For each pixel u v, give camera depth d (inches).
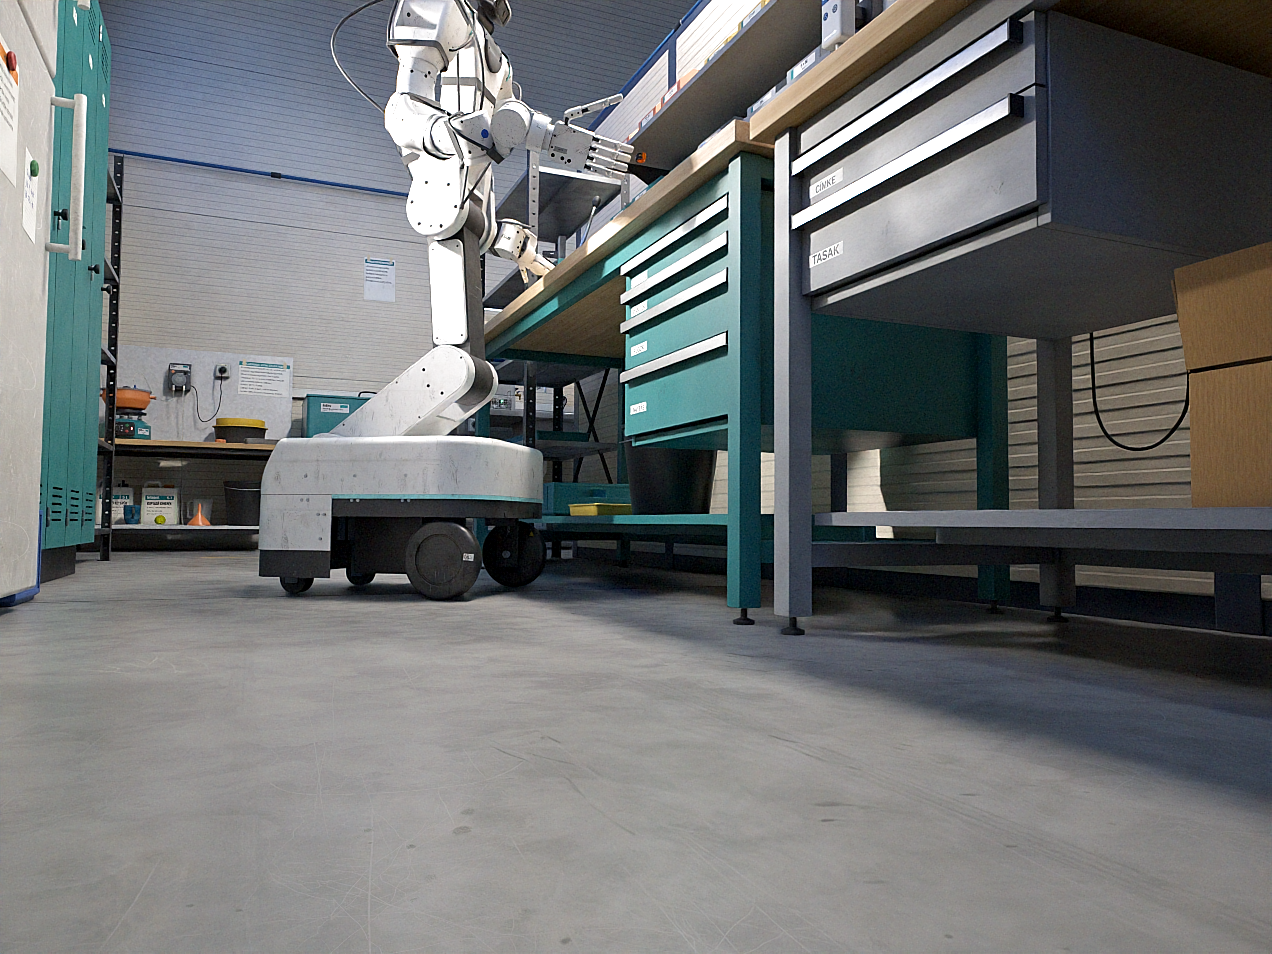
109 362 156.67
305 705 34.58
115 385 155.64
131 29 223.83
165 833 20.39
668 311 77.38
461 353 87.82
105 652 48.02
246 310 231.52
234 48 233.02
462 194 87.87
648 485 97.86
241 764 26.17
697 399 71.93
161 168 225.14
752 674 42.50
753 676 41.95
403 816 21.65
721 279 66.99
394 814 21.80
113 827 20.77
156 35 225.98
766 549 64.40
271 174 232.49
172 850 19.35
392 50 83.78
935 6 45.20
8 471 62.12
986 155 44.22
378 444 82.43
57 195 91.01
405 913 16.31
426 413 88.39
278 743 28.66
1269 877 18.39
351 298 241.98
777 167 59.94
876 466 96.31
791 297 58.33
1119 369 69.80
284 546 84.04
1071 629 62.41
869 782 24.83
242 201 232.22
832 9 77.00
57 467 94.61
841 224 54.95
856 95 53.23
